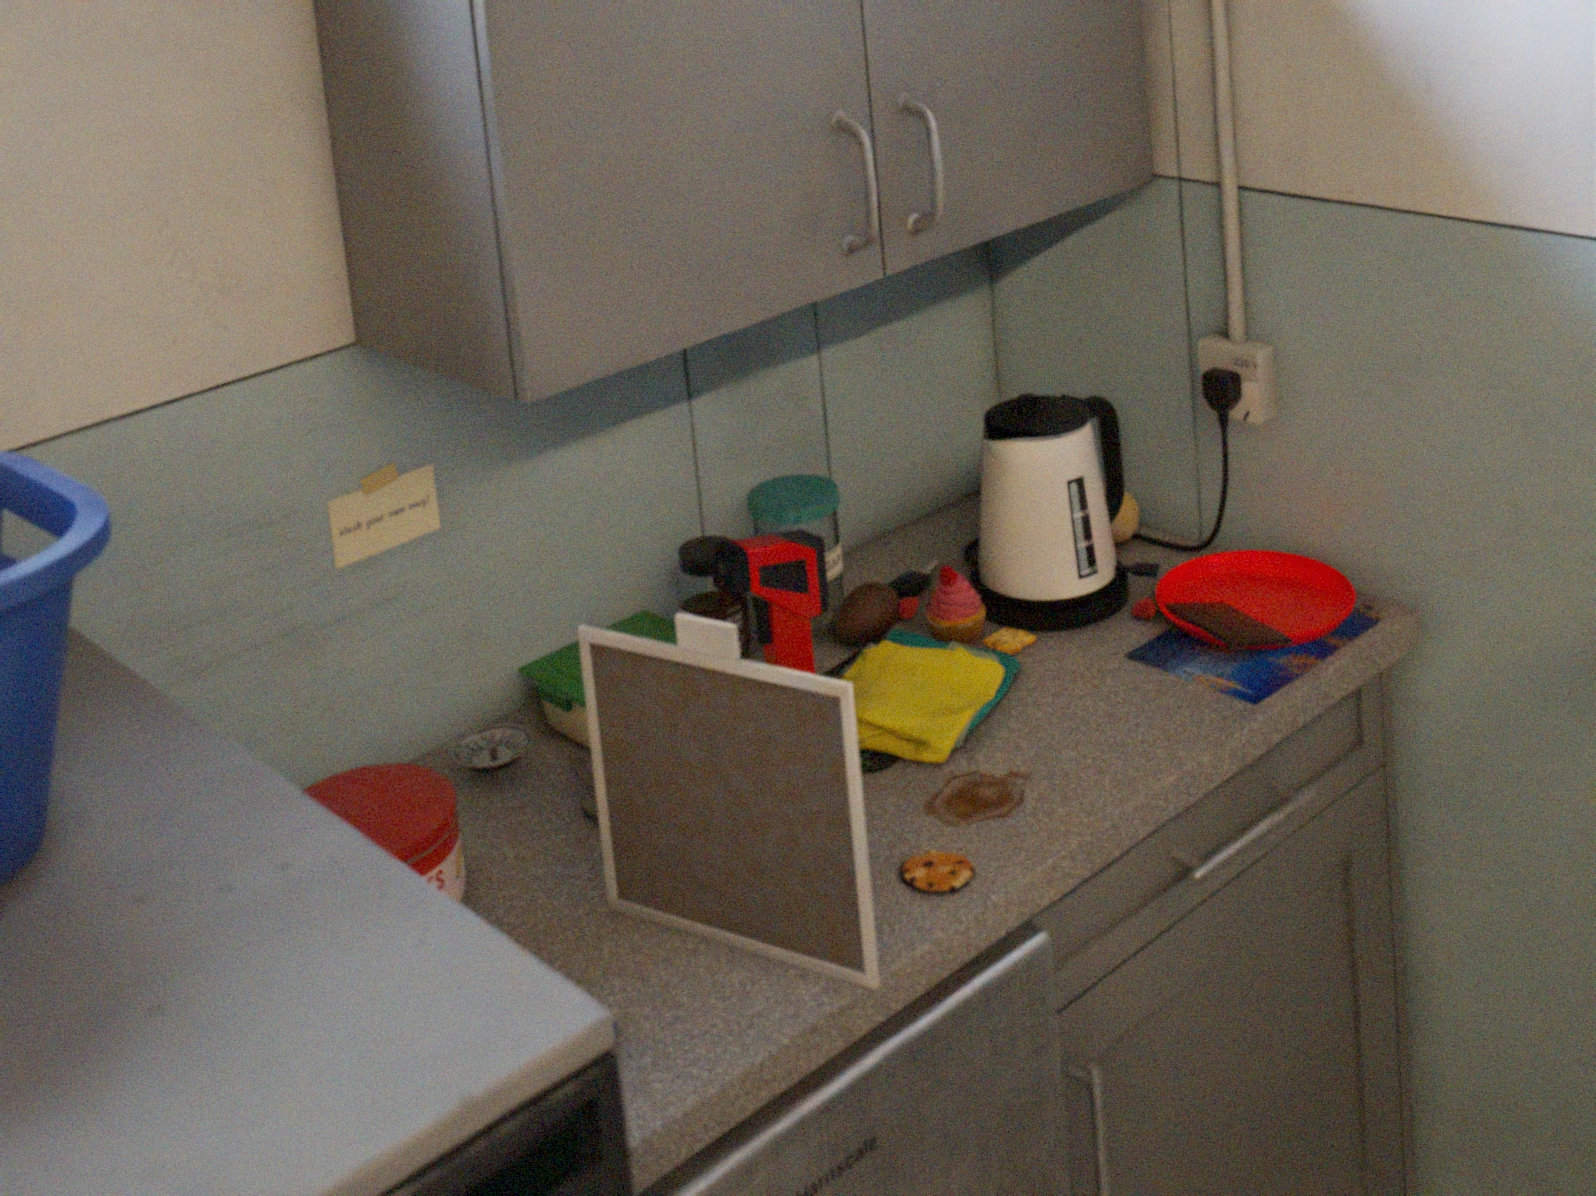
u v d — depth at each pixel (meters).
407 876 1.233
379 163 1.866
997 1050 1.721
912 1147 1.654
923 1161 1.664
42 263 1.750
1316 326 2.212
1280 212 2.223
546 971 1.127
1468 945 2.199
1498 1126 2.209
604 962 1.669
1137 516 2.370
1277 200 2.223
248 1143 1.009
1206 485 2.369
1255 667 2.063
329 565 1.958
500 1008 1.098
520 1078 1.047
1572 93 1.941
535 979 1.121
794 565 2.024
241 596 1.896
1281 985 2.100
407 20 1.784
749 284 1.907
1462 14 2.015
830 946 1.622
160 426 1.832
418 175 1.815
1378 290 2.144
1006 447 2.181
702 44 1.853
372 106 1.858
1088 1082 1.822
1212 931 1.997
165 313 1.830
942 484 2.546
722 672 1.631
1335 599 2.190
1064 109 2.206
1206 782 1.908
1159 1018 1.957
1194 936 1.976
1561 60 1.944
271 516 1.912
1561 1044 2.131
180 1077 1.064
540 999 1.103
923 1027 1.658
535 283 1.740
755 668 1.609
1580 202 1.954
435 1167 1.015
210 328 1.860
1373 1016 2.213
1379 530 2.195
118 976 1.158
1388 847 2.219
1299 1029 2.128
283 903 1.216
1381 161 2.115
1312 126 2.172
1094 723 1.981
